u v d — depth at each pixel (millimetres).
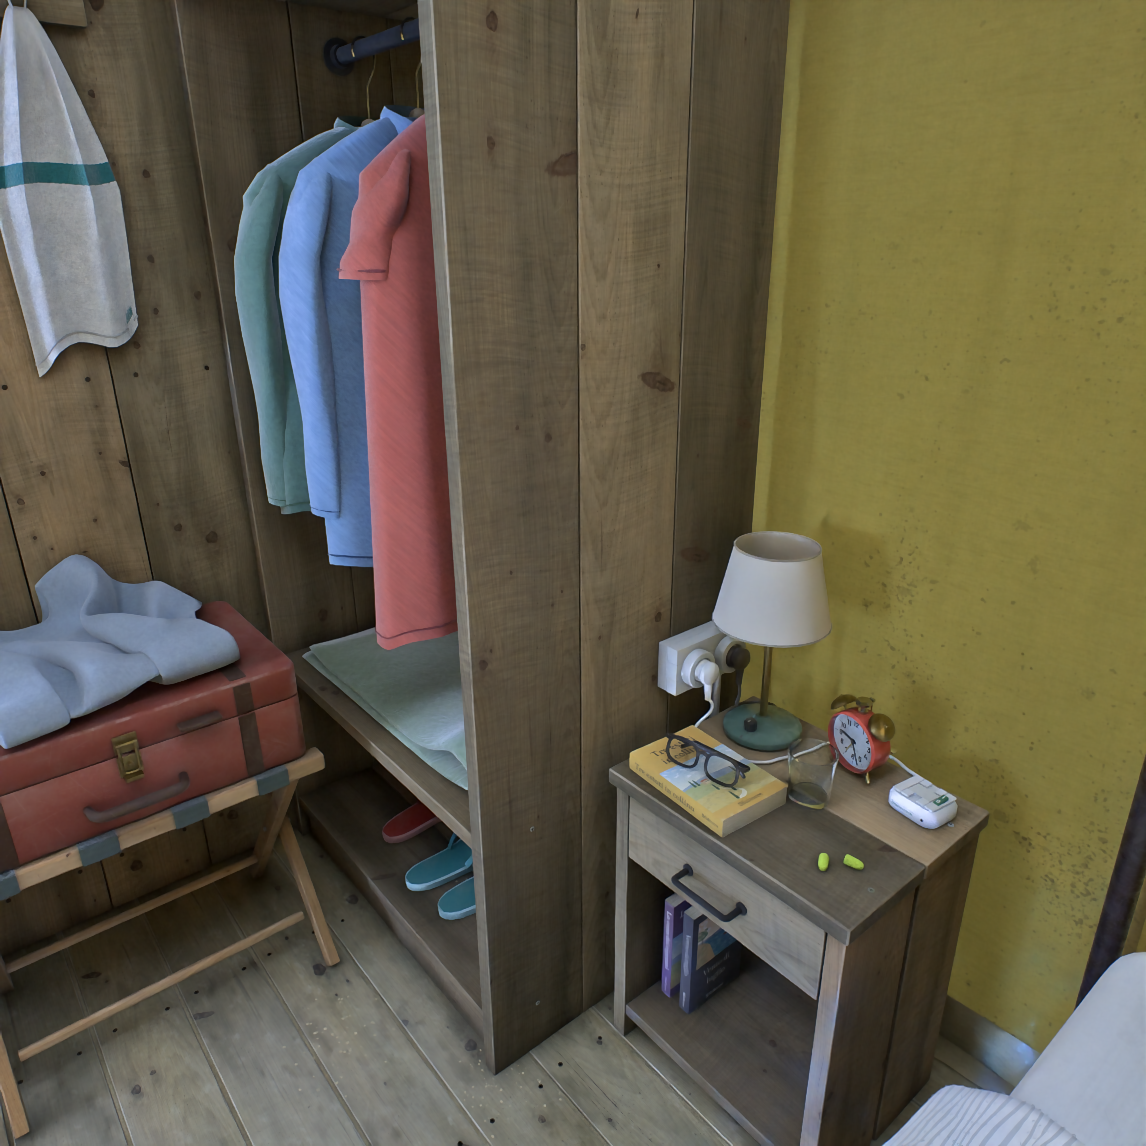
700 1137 1282
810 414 1349
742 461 1344
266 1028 1463
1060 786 1177
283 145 1498
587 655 1239
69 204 1322
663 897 1400
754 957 1505
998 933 1309
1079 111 970
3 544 1420
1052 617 1131
